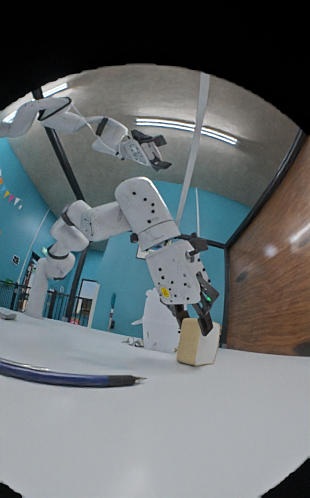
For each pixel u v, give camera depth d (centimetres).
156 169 34.5
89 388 10.2
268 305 64.6
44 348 17.8
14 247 256.2
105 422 6.1
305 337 33.0
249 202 220.1
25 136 93.0
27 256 310.5
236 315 101.0
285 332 47.1
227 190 216.4
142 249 26.4
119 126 28.3
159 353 41.6
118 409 7.9
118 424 6.1
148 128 127.8
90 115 95.3
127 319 190.0
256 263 80.1
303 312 36.9
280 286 55.4
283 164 28.7
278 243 56.1
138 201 22.4
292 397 6.5
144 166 211.1
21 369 7.2
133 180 21.6
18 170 166.6
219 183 207.6
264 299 69.2
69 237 53.2
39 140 119.5
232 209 226.5
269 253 65.4
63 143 145.9
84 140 148.8
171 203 227.4
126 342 51.3
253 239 83.0
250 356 48.6
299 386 8.2
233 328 101.9
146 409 8.5
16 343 14.5
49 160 179.7
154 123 114.4
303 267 37.9
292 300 45.3
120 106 83.4
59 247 61.5
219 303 191.1
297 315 40.7
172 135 135.2
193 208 224.9
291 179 30.3
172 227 23.9
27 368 7.6
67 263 71.4
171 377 17.8
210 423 6.5
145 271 202.2
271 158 96.8
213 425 6.2
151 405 9.2
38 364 11.4
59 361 14.7
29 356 12.4
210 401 10.1
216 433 5.2
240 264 102.8
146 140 22.8
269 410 6.1
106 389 10.9
